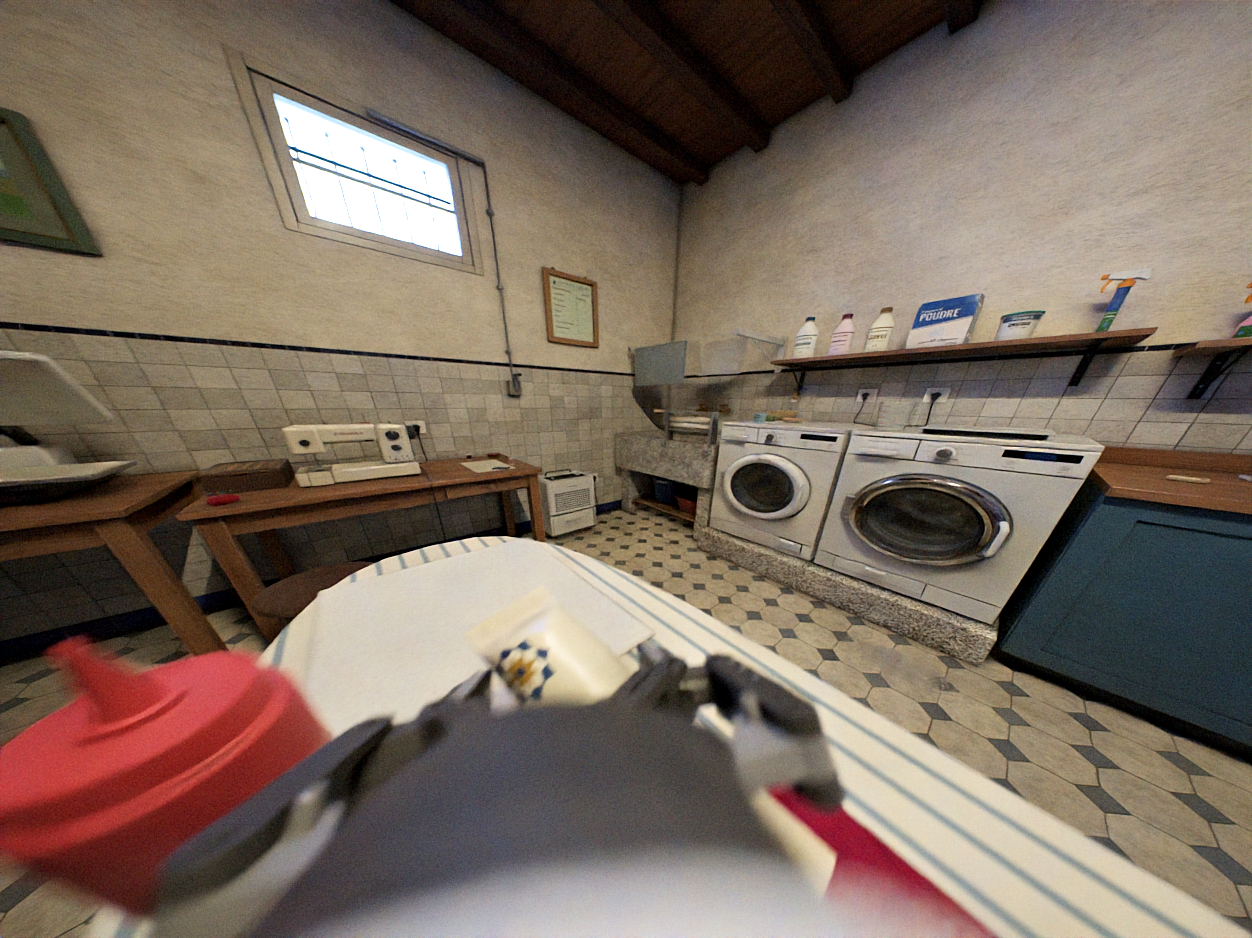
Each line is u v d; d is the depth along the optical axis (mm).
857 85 1439
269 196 1156
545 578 403
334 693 242
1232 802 756
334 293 1332
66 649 76
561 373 2064
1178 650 850
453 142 1410
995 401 1374
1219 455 1036
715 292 2190
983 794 186
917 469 1170
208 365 1189
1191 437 1072
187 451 1222
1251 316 904
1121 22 986
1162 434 1109
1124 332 987
